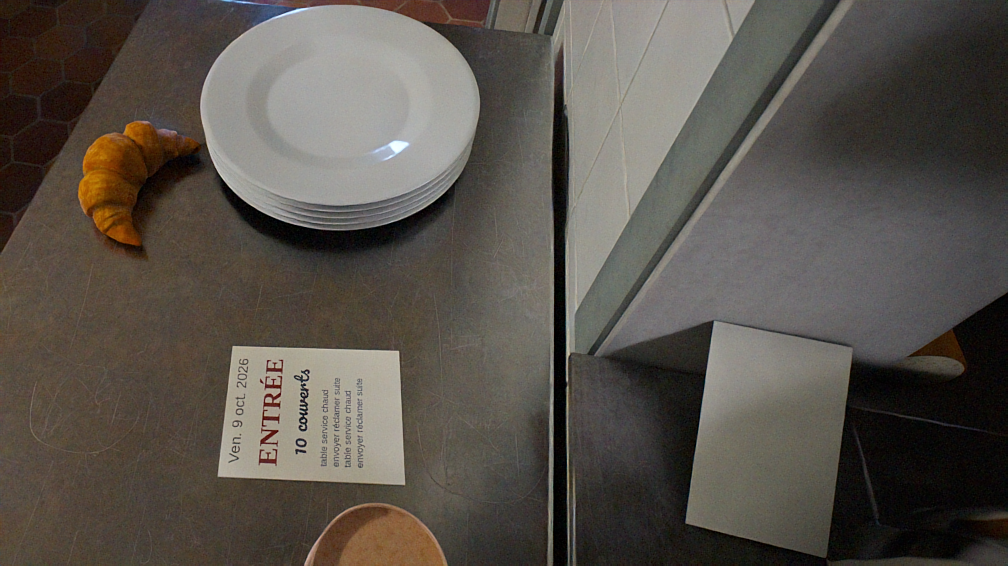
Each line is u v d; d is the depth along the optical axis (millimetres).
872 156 287
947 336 472
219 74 672
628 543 397
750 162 306
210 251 612
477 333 550
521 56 751
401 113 645
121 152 625
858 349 396
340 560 398
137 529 472
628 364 464
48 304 587
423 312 564
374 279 586
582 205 564
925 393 501
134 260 611
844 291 359
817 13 248
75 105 2021
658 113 408
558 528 488
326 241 613
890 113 269
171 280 596
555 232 656
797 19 257
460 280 581
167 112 725
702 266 371
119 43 2191
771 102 282
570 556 401
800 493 389
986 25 233
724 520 395
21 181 1846
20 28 2267
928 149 278
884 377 499
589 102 595
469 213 624
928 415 491
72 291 594
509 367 531
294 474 487
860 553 365
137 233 609
